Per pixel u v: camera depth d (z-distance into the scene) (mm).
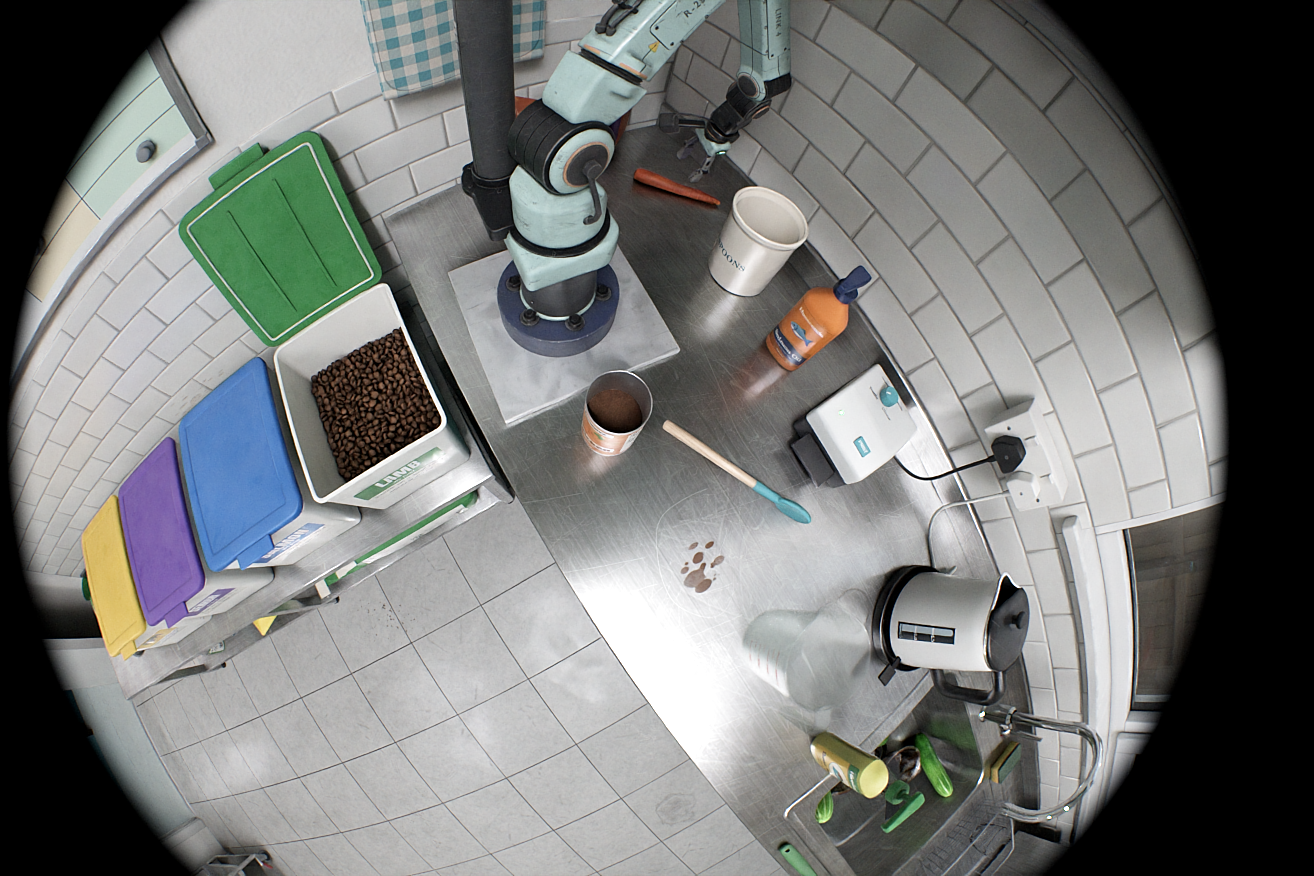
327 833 917
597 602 516
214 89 212
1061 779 337
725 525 562
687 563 542
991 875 303
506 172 407
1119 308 211
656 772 1218
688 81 623
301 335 595
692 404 601
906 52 280
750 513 570
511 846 1056
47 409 229
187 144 236
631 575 530
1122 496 265
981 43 186
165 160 223
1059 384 336
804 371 641
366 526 762
